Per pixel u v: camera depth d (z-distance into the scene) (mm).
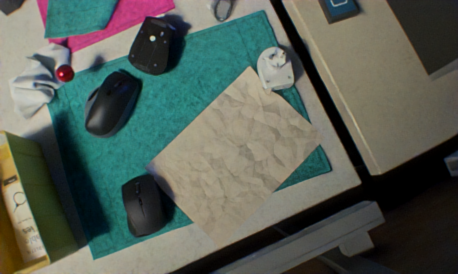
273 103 655
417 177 803
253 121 651
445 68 613
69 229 607
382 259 432
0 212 615
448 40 573
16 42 672
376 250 474
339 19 674
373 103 666
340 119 912
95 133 615
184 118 649
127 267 610
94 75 659
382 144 654
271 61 617
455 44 561
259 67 639
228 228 623
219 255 965
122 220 618
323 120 659
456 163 524
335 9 673
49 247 507
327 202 1035
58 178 631
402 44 687
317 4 696
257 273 459
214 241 619
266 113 654
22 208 600
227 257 889
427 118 664
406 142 655
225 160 638
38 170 586
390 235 506
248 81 658
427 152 1084
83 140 639
